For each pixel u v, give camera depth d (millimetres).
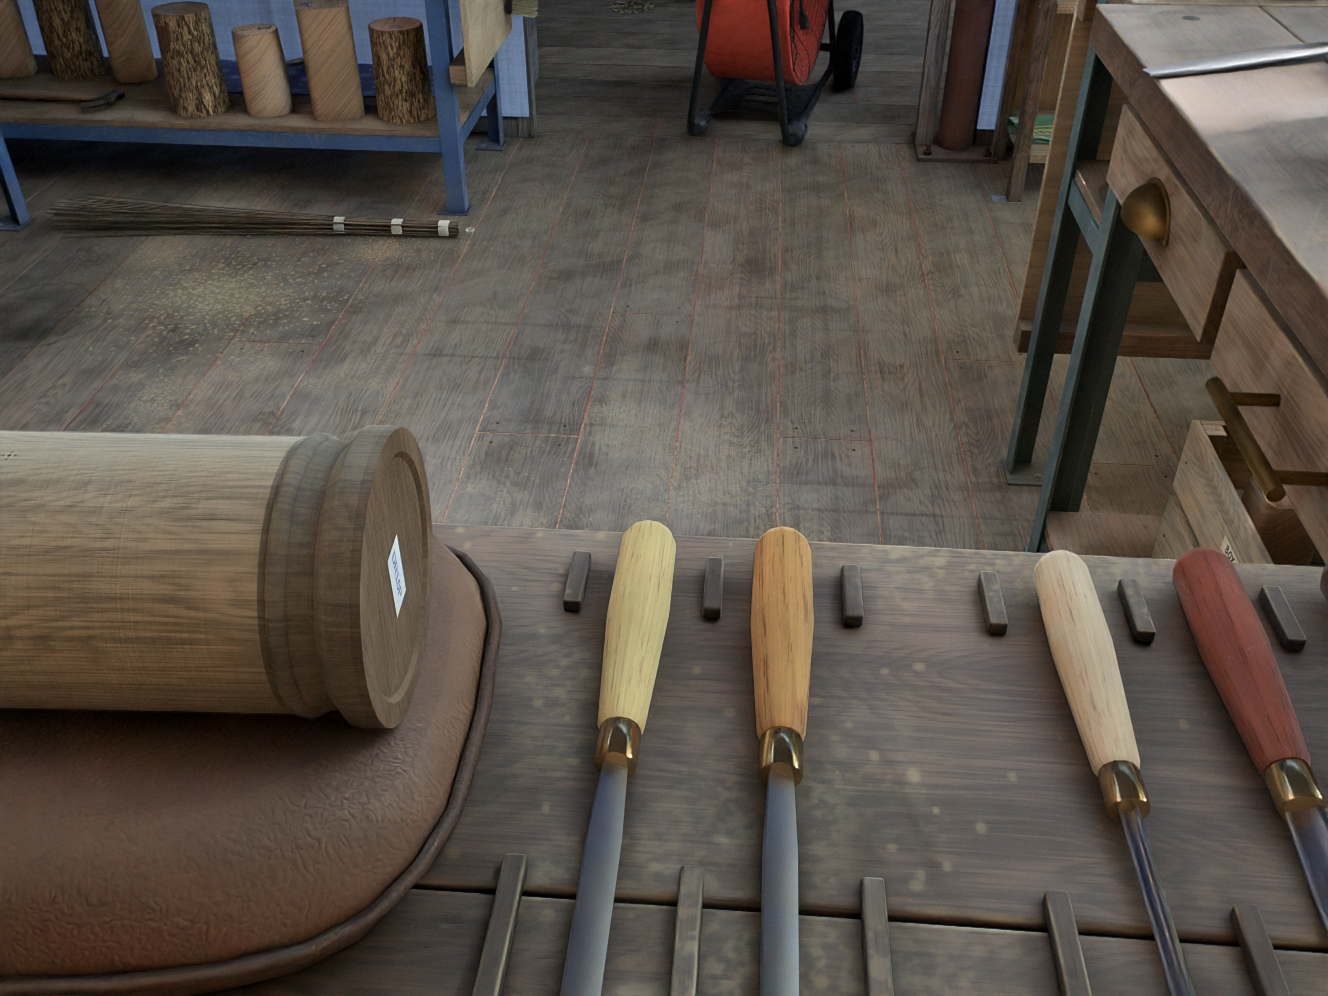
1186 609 508
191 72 2726
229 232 2736
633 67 3746
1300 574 544
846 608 515
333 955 389
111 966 348
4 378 2210
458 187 2783
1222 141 935
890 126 3315
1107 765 436
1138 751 459
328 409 2127
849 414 2117
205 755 379
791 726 447
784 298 2478
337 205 2864
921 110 3119
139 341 2324
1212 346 1847
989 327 2377
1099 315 1431
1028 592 534
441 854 420
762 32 2983
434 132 2718
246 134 2754
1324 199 842
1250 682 461
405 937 394
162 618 357
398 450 393
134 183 2968
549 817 433
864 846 423
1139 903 405
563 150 3163
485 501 1906
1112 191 1328
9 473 369
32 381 2202
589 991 373
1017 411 1925
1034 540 1606
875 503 1904
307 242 2695
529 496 1917
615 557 553
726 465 1989
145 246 2673
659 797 441
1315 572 545
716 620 518
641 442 2044
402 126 2735
